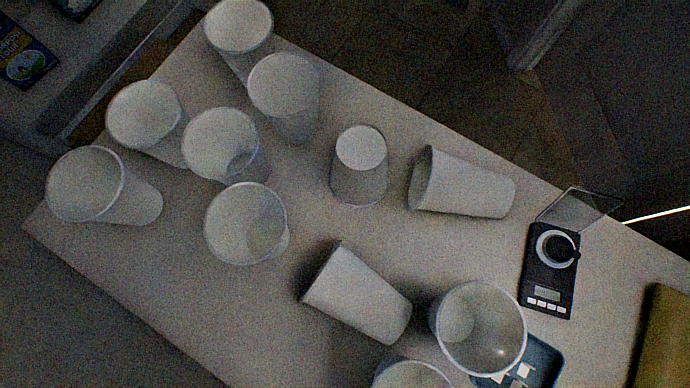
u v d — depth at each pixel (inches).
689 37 35.91
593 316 17.79
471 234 18.99
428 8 66.06
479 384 16.74
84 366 11.96
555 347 17.42
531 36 54.48
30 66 39.05
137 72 42.44
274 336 17.68
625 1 42.01
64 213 15.16
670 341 16.70
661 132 41.25
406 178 19.88
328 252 18.80
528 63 60.73
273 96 18.99
